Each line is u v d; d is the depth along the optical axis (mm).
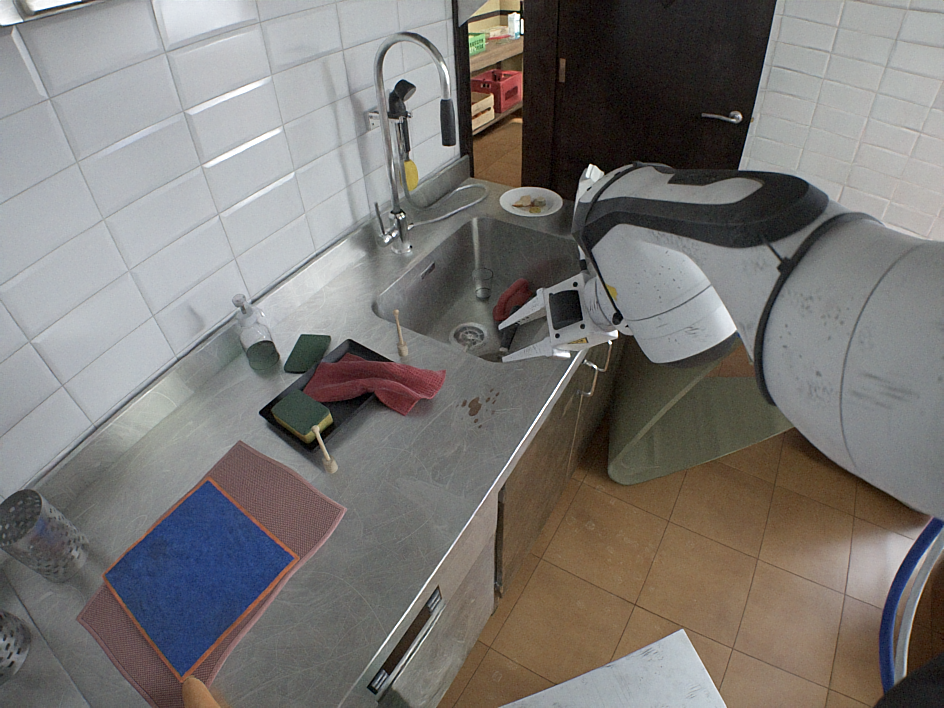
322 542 712
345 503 763
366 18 1000
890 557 1460
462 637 1126
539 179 2389
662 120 1858
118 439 819
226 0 720
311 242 1128
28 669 552
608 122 1982
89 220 676
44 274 639
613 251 382
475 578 1020
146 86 672
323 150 1053
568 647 1388
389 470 805
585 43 1814
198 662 578
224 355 985
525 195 1423
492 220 1381
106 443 798
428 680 992
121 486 787
